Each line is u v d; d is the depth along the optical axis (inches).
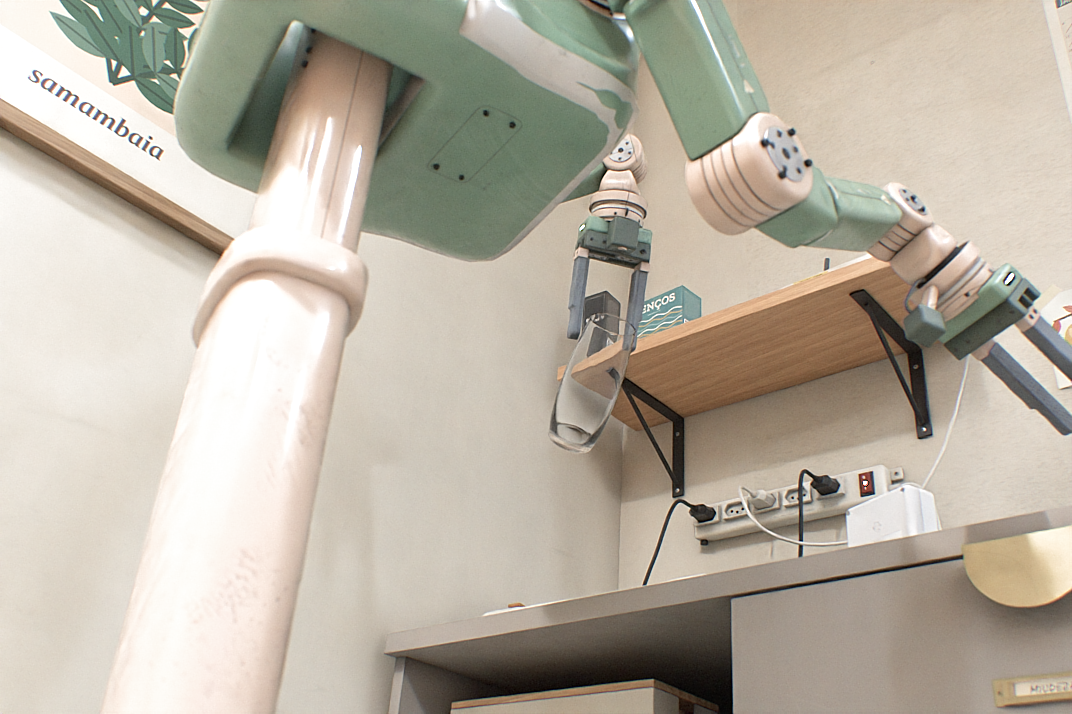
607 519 70.98
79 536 42.59
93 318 45.83
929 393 61.04
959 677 33.82
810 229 31.83
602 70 31.33
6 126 44.73
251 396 24.13
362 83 30.19
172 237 50.26
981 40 69.66
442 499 59.40
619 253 49.36
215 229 51.38
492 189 34.49
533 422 67.77
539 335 70.95
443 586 57.54
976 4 71.27
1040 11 67.54
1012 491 55.41
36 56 46.64
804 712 36.72
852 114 74.31
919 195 67.54
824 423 64.82
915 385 61.59
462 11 28.96
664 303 66.58
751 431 68.16
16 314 43.16
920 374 61.69
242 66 30.42
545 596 63.85
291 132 29.44
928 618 35.31
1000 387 58.35
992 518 55.49
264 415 24.04
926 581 35.91
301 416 24.51
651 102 89.88
